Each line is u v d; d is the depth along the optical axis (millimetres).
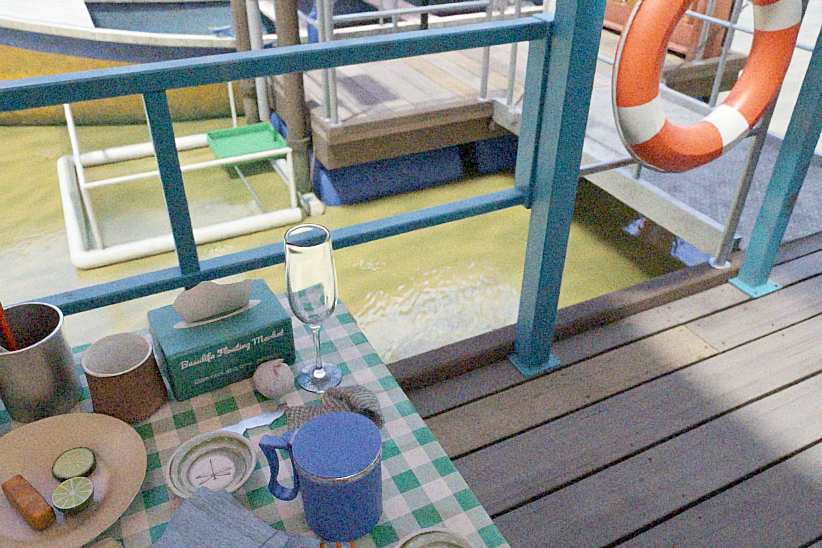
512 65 3562
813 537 1536
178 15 5678
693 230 2705
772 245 2254
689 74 4346
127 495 703
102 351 821
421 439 795
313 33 4646
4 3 4548
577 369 1996
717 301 2290
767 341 2116
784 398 1907
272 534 665
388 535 689
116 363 843
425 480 746
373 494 662
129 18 5457
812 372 2001
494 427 1801
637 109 1629
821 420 1838
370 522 676
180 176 1325
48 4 4747
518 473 1678
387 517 706
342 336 952
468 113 3727
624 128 1677
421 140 3737
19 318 820
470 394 1907
